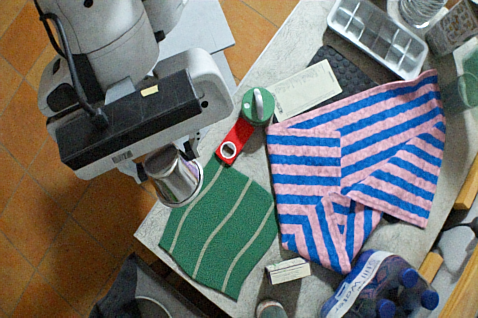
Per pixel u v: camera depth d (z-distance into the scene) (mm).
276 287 793
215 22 991
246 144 826
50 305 1651
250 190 812
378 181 794
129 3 307
